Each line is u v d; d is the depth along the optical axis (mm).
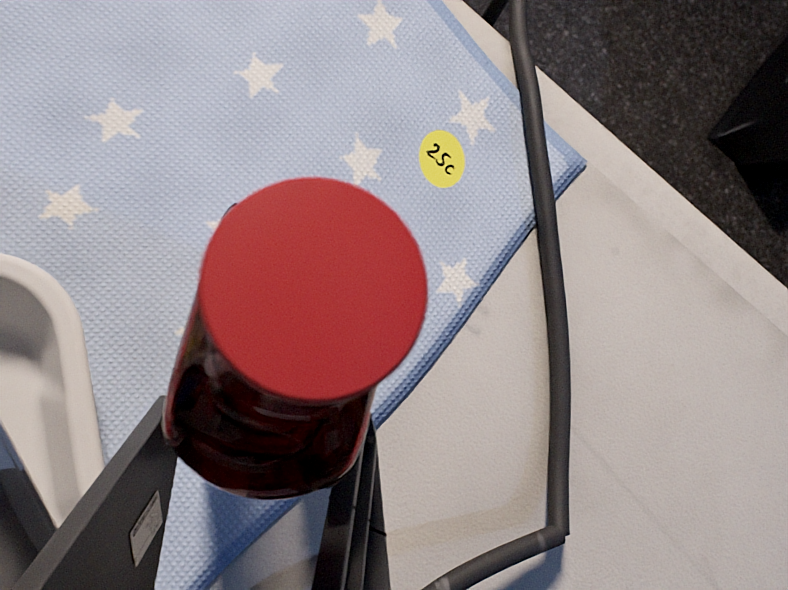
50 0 232
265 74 243
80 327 194
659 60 1170
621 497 248
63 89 228
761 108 1083
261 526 219
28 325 205
